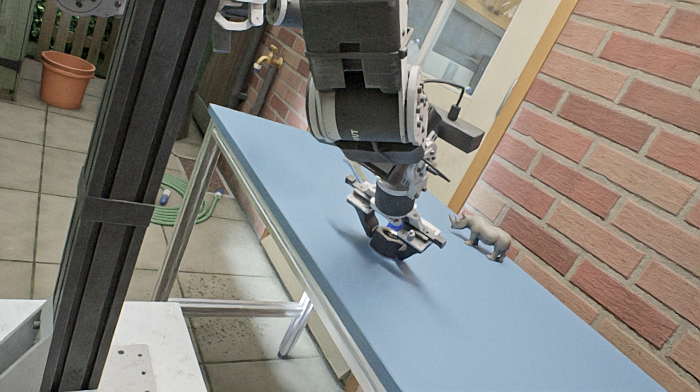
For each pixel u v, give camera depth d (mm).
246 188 815
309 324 1689
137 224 447
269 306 1384
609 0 1011
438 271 726
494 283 783
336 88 331
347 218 762
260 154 862
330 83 317
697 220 819
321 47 297
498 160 1184
